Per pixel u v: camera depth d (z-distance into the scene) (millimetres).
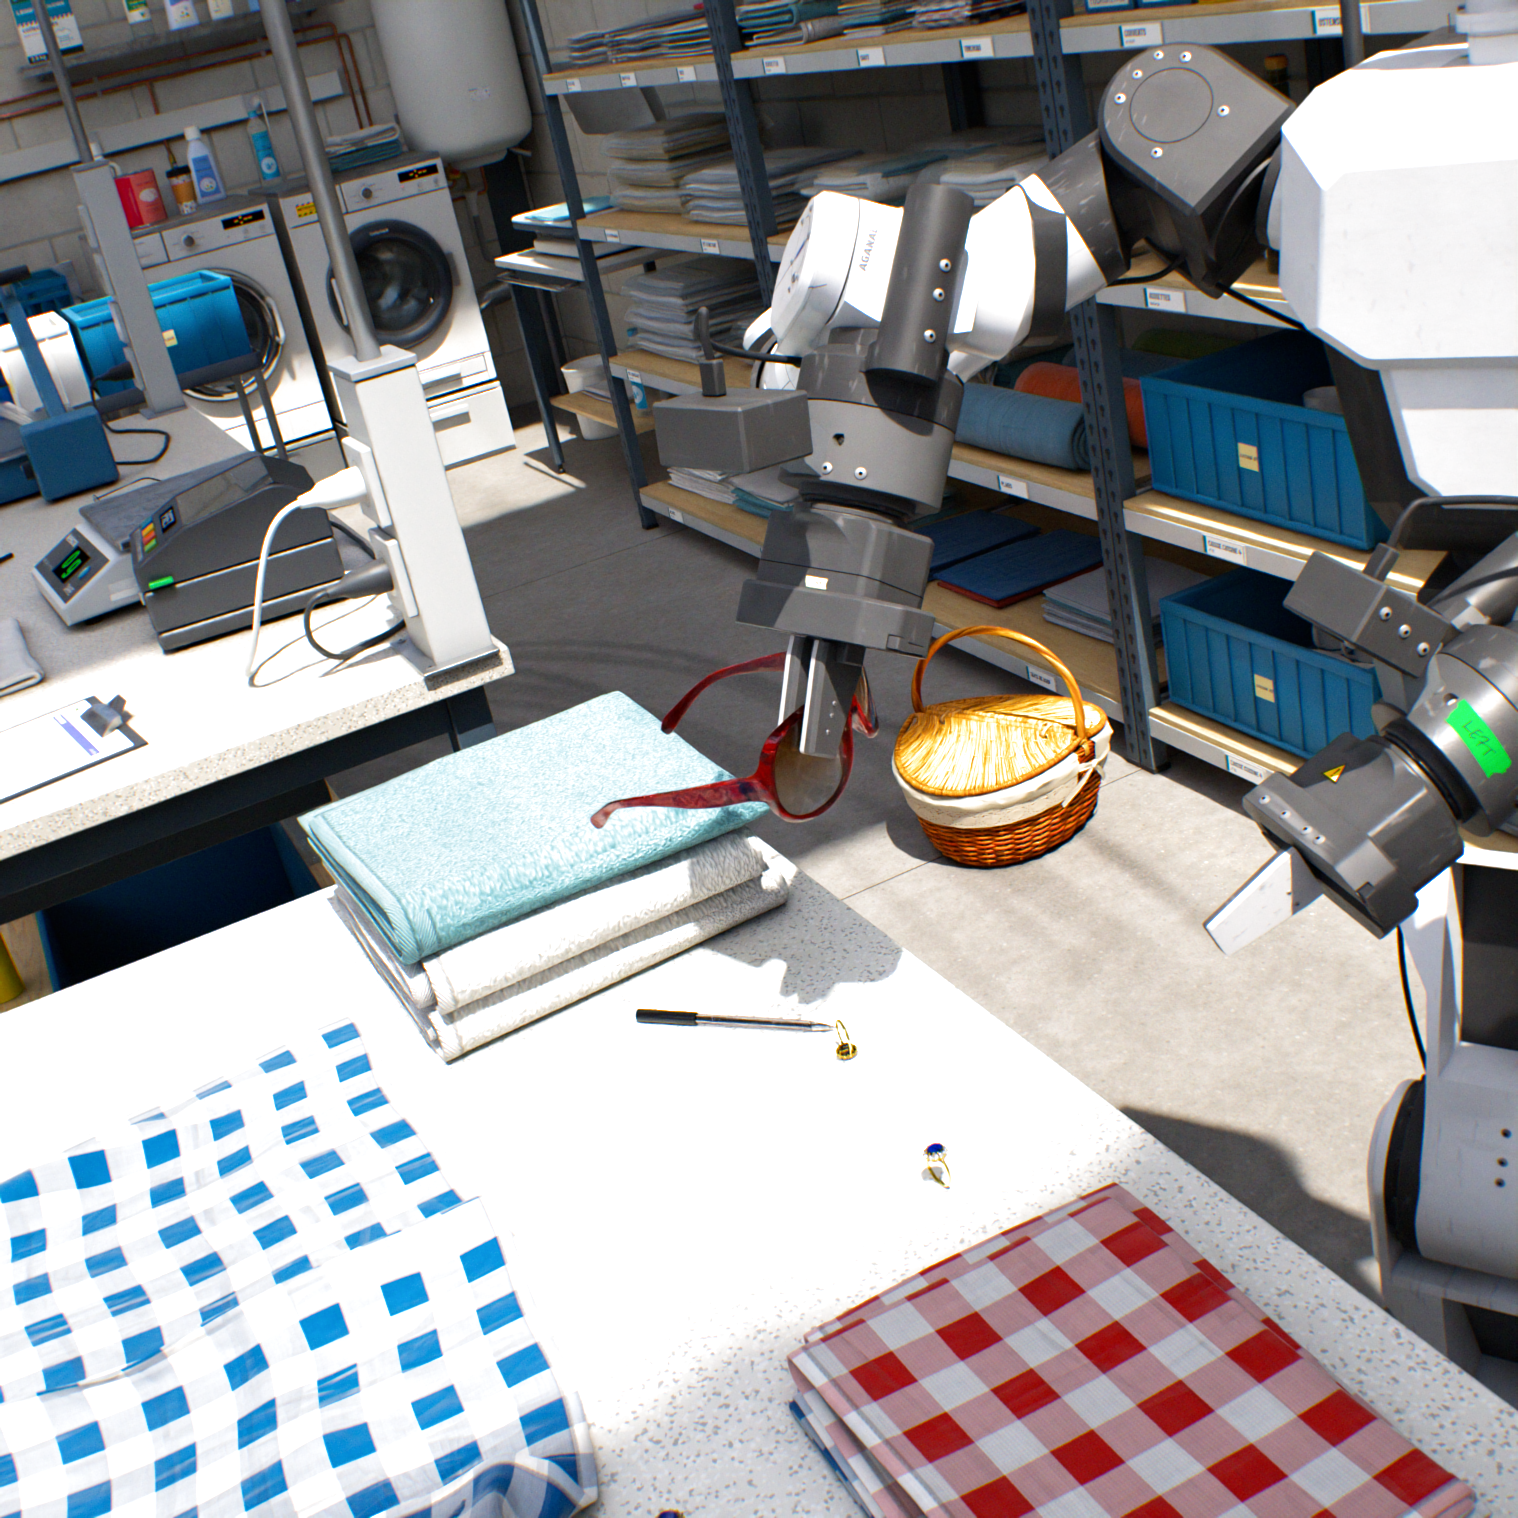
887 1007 1106
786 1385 830
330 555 2114
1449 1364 755
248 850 2948
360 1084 1145
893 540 904
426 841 1198
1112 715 3307
